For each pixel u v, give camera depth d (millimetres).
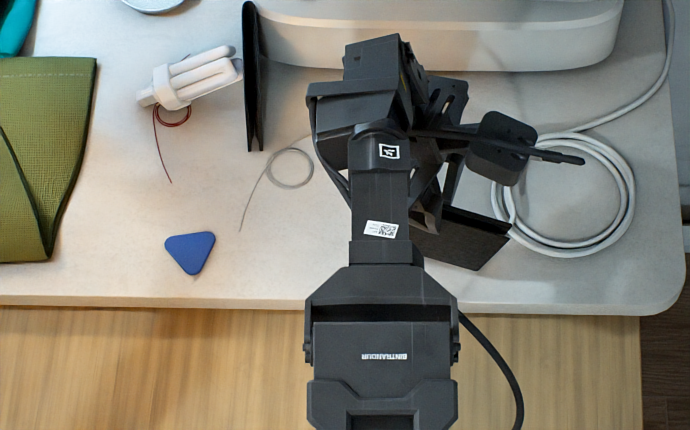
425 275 1119
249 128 1607
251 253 1587
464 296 1561
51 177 1624
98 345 1576
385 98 1246
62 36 1721
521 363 1561
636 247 1585
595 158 1637
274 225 1602
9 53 1687
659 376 2338
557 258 1580
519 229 1597
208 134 1657
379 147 1214
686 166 2362
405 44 1308
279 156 1643
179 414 1539
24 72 1683
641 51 1702
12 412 1542
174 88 1639
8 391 1553
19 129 1651
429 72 1692
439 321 1114
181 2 1724
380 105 1241
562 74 1688
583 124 1657
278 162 1639
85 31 1724
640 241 1588
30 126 1653
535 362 1561
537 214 1605
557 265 1576
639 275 1569
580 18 1615
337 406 1061
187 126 1662
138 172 1635
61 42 1717
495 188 1607
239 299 1564
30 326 1588
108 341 1578
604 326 1580
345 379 1070
